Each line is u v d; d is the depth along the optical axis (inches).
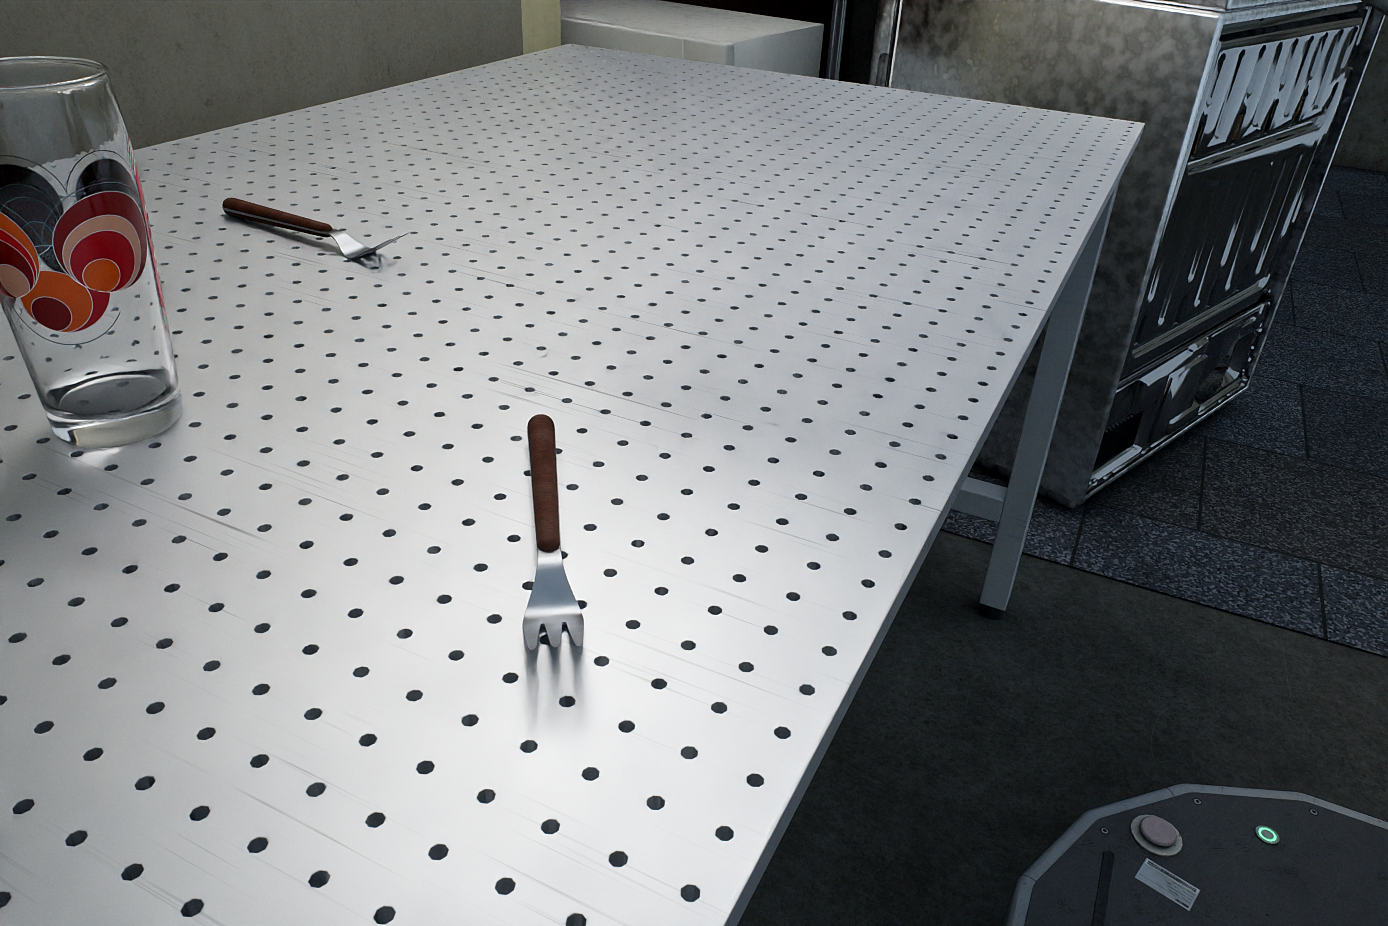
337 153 39.14
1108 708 58.34
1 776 13.33
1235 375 88.93
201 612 16.24
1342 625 65.43
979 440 22.25
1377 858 38.32
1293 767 55.10
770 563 17.99
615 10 79.26
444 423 21.73
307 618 16.23
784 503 19.65
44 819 12.79
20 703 14.43
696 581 17.46
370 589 16.91
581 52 59.54
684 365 24.63
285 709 14.55
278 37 49.05
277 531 18.18
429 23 58.35
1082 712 57.98
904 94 53.20
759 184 38.00
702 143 42.80
